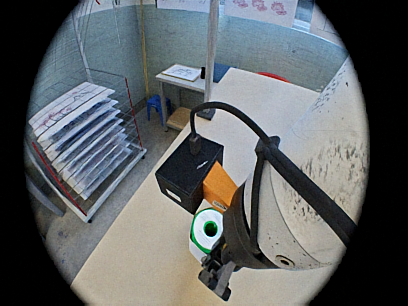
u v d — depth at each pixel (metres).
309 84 1.303
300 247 0.071
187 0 1.219
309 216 0.062
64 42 1.055
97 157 1.182
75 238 1.064
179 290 0.236
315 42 1.103
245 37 1.339
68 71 1.180
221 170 0.156
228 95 0.681
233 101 0.647
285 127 0.544
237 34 1.354
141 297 0.225
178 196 0.144
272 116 0.587
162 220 0.313
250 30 1.289
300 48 1.186
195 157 0.157
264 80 0.823
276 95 0.711
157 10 1.527
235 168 0.411
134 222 0.307
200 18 1.409
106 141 1.193
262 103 0.650
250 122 0.095
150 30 1.693
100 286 0.227
